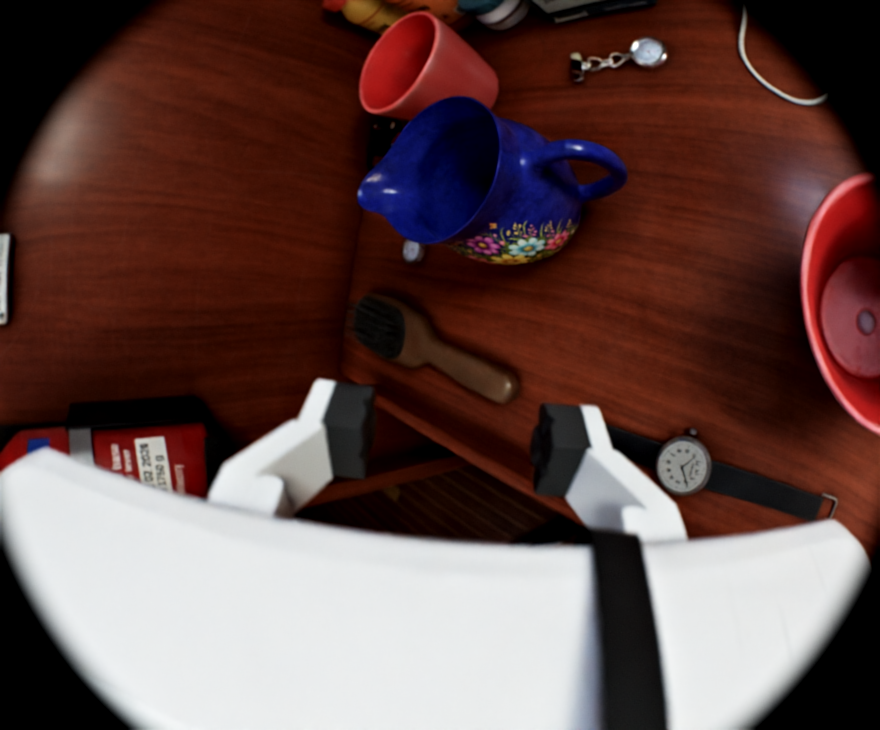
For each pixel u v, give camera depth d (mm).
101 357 326
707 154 214
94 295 305
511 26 310
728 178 206
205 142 336
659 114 233
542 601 52
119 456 292
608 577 53
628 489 79
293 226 440
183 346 392
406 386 442
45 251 251
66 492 52
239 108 345
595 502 90
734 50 176
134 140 281
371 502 1928
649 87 233
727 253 215
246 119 356
